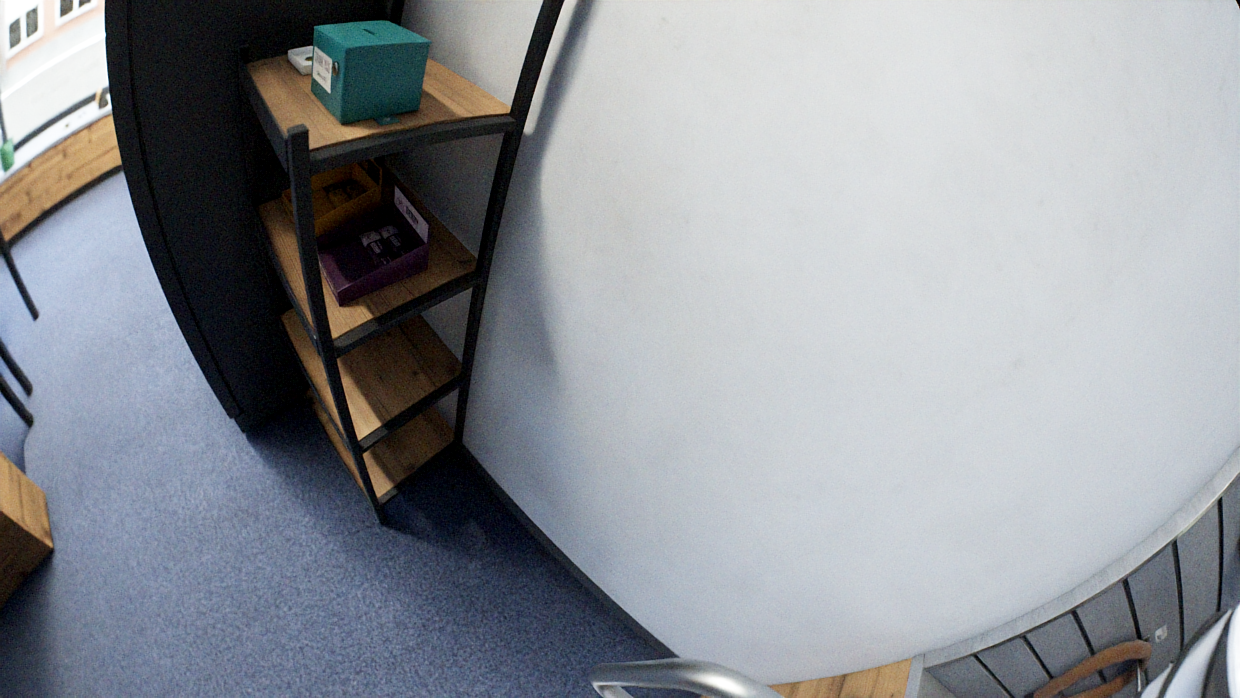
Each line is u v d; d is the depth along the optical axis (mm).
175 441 758
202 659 486
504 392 888
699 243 468
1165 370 136
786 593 634
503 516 1176
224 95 396
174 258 472
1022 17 147
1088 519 242
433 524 1068
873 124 296
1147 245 131
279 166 602
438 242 691
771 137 363
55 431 398
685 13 345
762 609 694
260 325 786
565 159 525
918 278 330
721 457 592
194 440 804
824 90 309
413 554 989
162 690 340
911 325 353
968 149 247
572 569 1124
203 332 630
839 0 254
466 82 524
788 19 292
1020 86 183
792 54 309
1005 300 274
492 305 773
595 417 729
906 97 264
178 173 394
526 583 1075
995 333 292
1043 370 263
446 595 960
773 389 491
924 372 360
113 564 419
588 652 1008
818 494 511
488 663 887
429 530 1052
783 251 411
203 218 497
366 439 711
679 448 636
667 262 506
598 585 1075
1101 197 161
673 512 718
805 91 321
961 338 320
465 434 1142
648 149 450
